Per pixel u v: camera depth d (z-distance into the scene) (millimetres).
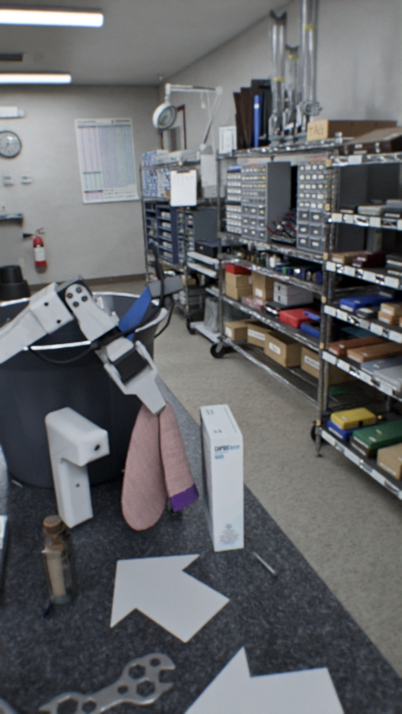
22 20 3444
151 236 5758
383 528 2111
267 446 2790
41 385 673
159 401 564
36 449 720
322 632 496
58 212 6739
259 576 571
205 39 4472
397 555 1958
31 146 6389
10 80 5461
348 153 2110
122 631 506
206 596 544
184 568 587
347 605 1739
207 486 627
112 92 6510
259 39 4043
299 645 483
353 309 2237
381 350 2344
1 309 854
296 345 3333
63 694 441
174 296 5254
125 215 7042
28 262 6804
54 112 6358
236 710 424
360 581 1841
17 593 557
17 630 510
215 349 4128
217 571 581
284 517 2207
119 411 731
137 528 600
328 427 2575
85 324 508
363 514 2204
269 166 3018
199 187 4673
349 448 2396
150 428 585
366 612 1707
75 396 687
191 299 4982
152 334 748
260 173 3101
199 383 3669
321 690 437
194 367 3978
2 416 720
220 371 3877
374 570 1889
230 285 3856
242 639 492
